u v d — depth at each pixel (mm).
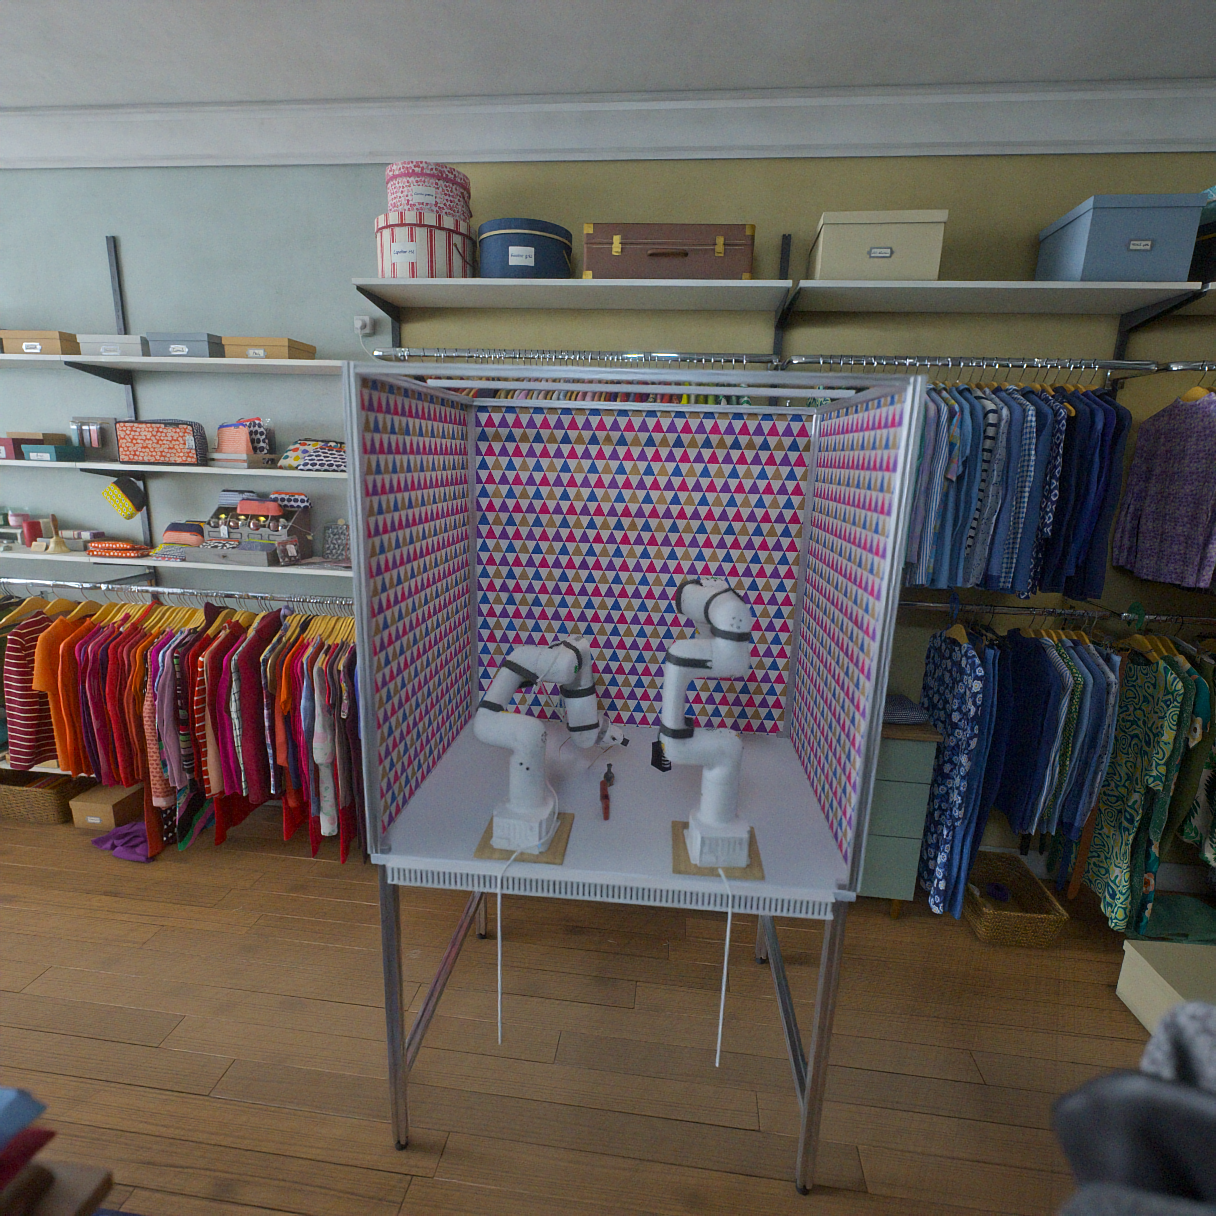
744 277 2166
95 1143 1632
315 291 2652
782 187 2381
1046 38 1892
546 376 1197
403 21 1912
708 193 2413
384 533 1435
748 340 2505
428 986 2143
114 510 2964
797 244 2415
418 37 1984
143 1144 1634
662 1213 1523
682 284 2144
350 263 2613
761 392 1588
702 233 2148
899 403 1262
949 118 2222
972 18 1818
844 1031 2027
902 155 2307
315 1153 1627
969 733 2195
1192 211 1957
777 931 2448
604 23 1891
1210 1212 497
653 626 2097
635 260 2182
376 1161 1613
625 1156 1644
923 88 2145
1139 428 2358
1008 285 2038
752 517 1998
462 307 2582
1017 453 2004
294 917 2436
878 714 1286
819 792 1713
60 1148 1618
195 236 2660
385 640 1469
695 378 1177
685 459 1977
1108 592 2551
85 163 2634
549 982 2176
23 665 2598
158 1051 1884
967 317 2403
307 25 1945
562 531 2054
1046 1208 1559
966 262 2365
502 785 1765
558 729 2135
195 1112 1716
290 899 2532
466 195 2321
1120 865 2326
